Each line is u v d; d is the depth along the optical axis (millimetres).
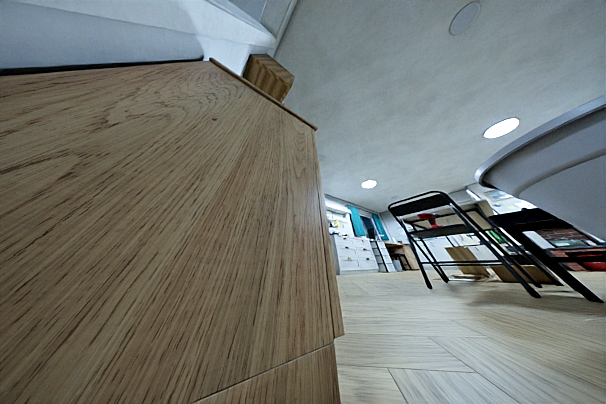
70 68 165
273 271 150
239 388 94
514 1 1077
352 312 417
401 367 191
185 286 107
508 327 304
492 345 238
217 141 218
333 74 1472
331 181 3341
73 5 136
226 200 168
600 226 317
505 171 431
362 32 1210
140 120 166
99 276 88
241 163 219
